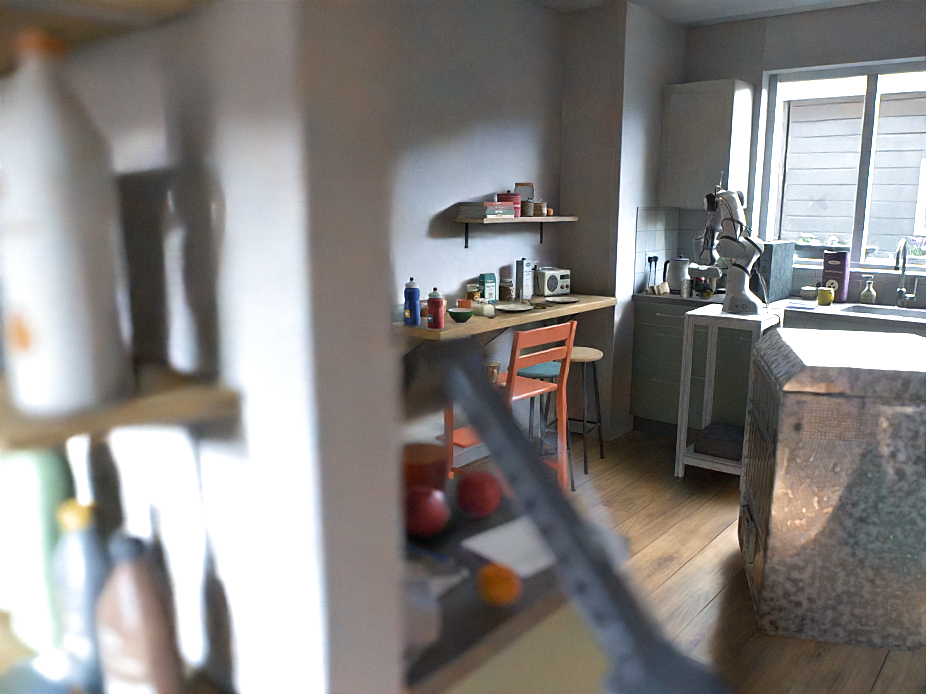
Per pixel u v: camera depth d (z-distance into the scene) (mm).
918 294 4063
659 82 4491
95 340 541
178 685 661
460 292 3955
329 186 560
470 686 935
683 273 4537
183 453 710
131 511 825
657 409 4606
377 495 644
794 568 2414
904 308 4011
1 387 617
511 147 4127
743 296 3748
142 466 787
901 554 2320
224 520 687
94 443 866
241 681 715
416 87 3508
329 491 601
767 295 3856
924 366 2273
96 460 870
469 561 1152
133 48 670
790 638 2488
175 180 654
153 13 601
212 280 637
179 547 758
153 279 708
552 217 4174
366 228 594
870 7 4004
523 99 4154
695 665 558
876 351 2507
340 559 620
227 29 570
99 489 877
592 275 4494
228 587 702
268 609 659
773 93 4526
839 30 4124
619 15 4121
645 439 4630
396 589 679
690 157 4479
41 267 512
